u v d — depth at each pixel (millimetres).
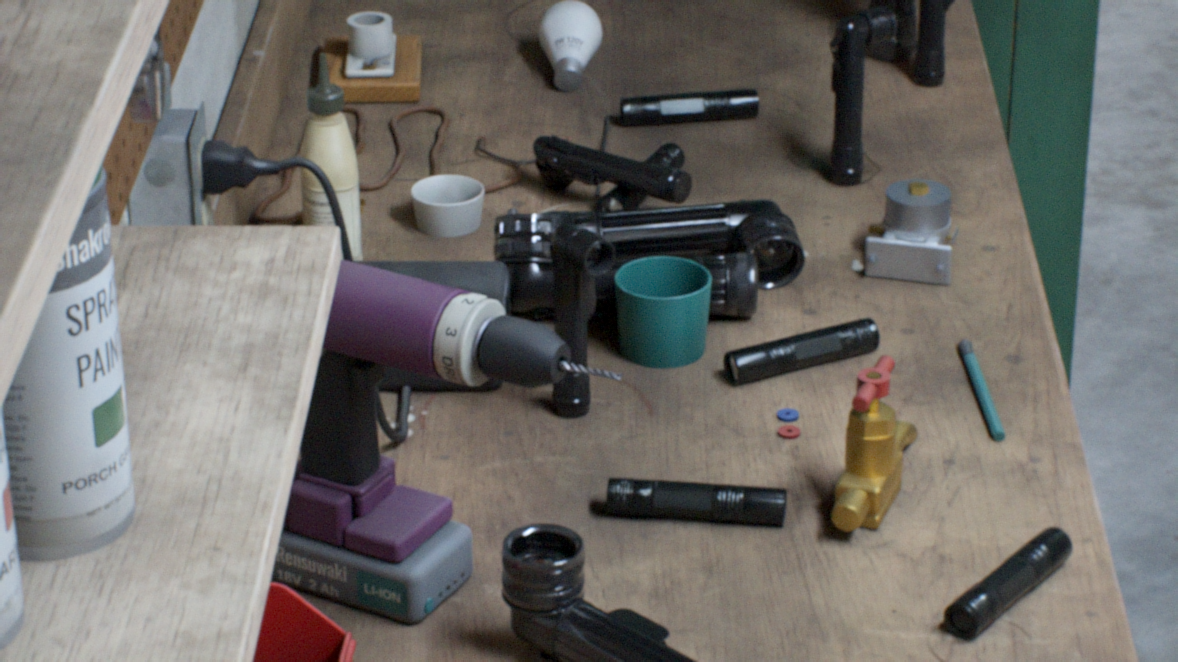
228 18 2479
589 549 1983
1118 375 4087
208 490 1228
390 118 2633
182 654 1119
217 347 1341
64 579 1167
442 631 1896
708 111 2606
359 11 2866
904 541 1988
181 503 1218
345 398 1874
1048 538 1941
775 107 2646
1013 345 2236
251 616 1145
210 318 1367
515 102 2662
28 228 752
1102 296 4302
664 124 2615
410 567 1886
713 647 1877
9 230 751
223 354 1335
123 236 1446
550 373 1786
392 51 2704
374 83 2656
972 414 2142
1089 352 4148
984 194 2477
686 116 2607
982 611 1873
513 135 2597
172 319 1366
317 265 1415
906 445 2094
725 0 2882
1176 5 5327
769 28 2815
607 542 1991
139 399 1298
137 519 1207
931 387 2179
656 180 2401
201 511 1213
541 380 1791
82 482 1170
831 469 2074
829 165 2498
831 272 2350
